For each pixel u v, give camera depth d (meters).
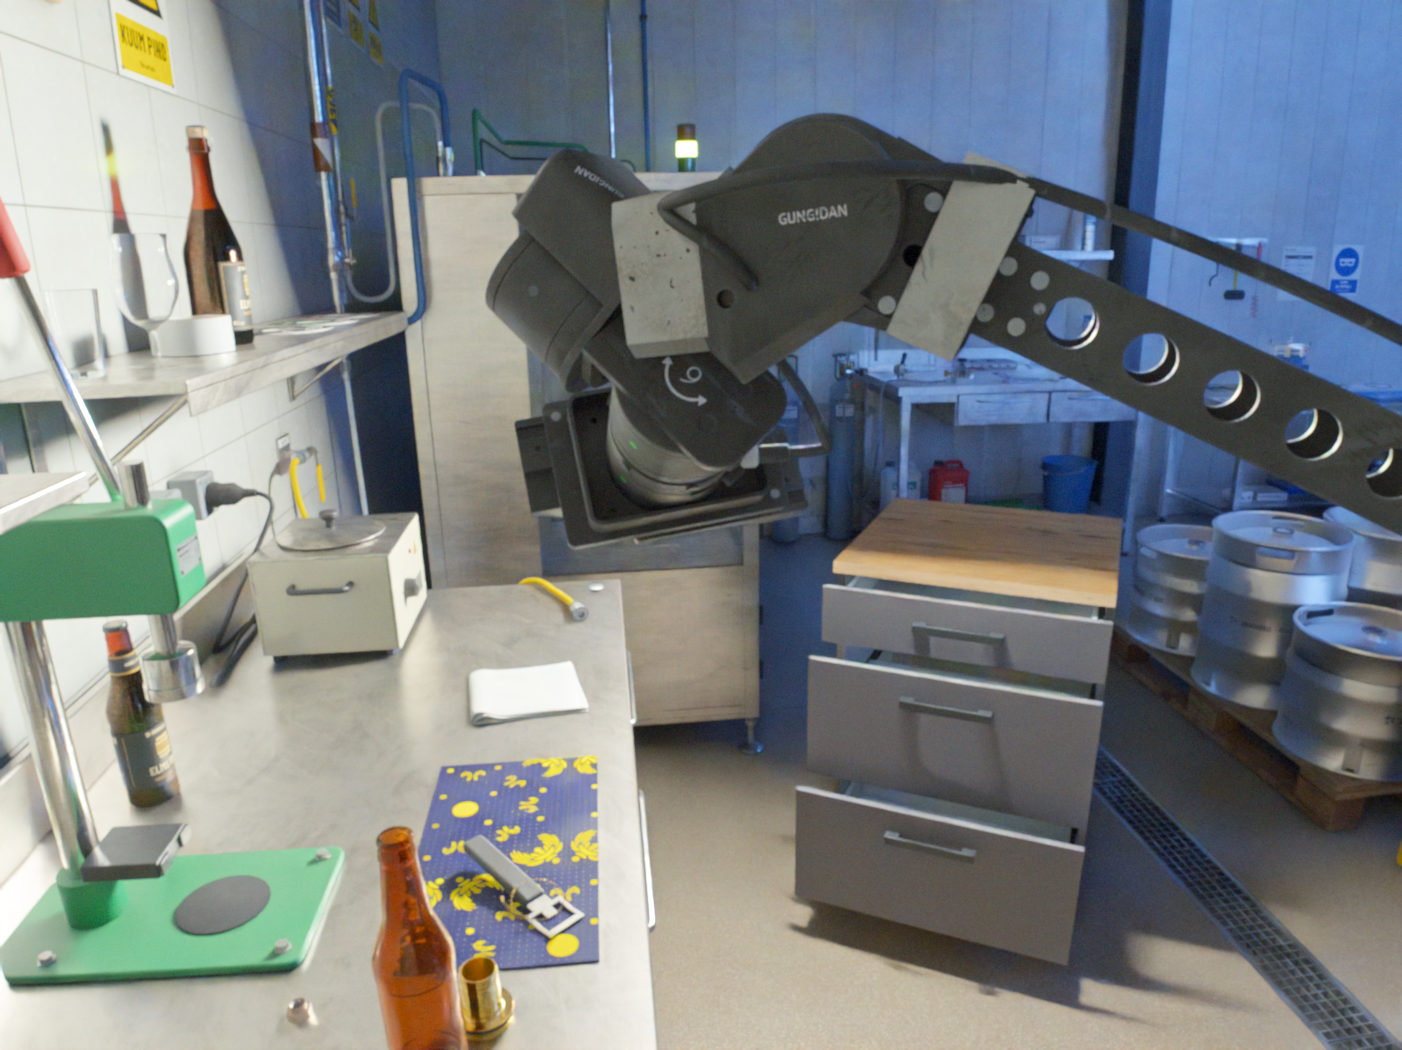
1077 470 4.664
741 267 0.290
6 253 0.734
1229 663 2.825
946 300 0.287
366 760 1.175
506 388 2.511
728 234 0.295
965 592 2.239
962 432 5.076
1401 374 5.280
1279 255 4.987
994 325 0.300
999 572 2.000
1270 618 2.710
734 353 0.305
